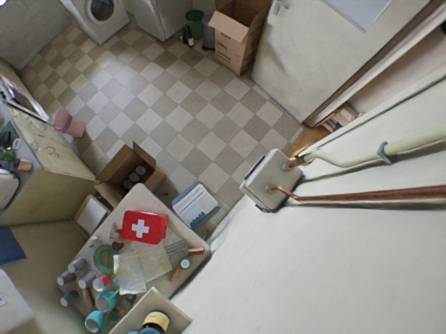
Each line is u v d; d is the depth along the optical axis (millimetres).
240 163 1933
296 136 1995
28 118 1432
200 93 2073
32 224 1253
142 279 1029
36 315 747
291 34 1255
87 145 1952
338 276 225
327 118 1776
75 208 1697
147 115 2019
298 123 2024
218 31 1694
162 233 997
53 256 1196
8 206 963
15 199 979
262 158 749
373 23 776
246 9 1554
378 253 193
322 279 247
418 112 283
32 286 866
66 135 1973
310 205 473
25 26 1793
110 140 1964
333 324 174
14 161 922
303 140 1988
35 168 1013
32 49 2083
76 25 2310
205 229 1811
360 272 198
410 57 959
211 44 2093
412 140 220
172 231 1085
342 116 1672
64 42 2246
